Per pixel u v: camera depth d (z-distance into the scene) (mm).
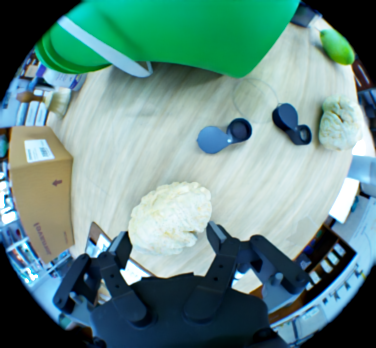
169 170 146
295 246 137
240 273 140
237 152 132
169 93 131
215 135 113
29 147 82
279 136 121
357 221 414
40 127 140
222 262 56
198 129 134
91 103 148
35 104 365
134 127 144
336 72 66
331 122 72
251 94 118
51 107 122
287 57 94
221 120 129
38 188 98
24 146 70
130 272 191
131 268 187
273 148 124
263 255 59
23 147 67
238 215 142
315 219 126
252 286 161
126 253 89
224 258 59
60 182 153
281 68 102
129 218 167
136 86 134
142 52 58
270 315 488
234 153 132
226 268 51
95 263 57
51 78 67
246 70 59
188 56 61
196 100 128
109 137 151
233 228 146
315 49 67
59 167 142
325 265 457
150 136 142
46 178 115
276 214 135
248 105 121
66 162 156
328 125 77
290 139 119
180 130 137
